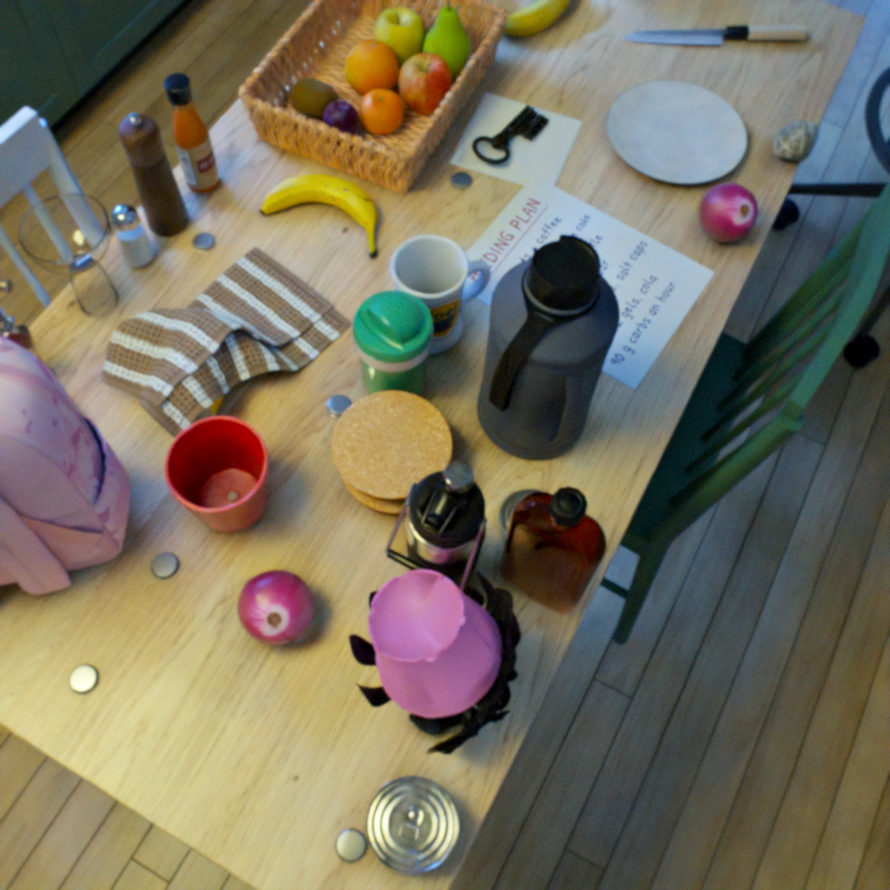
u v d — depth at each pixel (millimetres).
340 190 1195
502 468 1052
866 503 1878
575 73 1355
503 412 994
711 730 1658
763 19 1427
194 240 1182
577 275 843
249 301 1141
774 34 1387
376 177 1222
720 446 1287
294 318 1131
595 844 1564
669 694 1686
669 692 1688
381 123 1246
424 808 846
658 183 1260
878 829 1586
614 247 1204
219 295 1143
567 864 1548
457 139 1286
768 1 1448
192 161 1169
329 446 1058
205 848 858
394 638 786
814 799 1607
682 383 1112
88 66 2174
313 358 1109
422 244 1057
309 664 942
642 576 1434
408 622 791
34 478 788
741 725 1664
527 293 864
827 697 1691
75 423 831
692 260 1198
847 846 1572
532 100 1326
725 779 1619
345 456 986
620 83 1349
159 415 997
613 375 1113
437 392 1096
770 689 1696
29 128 1116
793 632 1747
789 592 1784
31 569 893
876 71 2481
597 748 1638
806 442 1939
